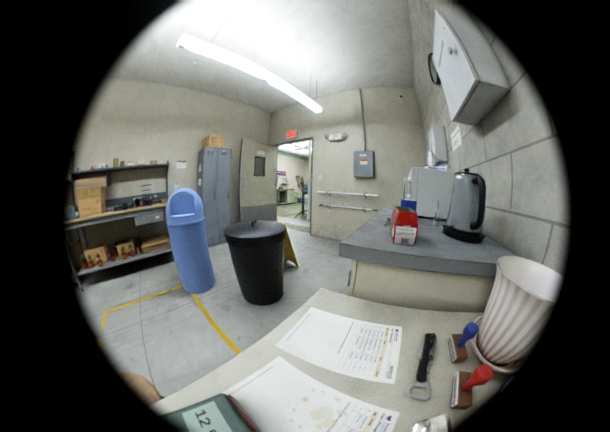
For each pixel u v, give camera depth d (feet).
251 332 2.839
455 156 2.416
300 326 0.855
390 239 1.278
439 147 3.086
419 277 0.980
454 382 0.201
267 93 8.460
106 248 1.929
